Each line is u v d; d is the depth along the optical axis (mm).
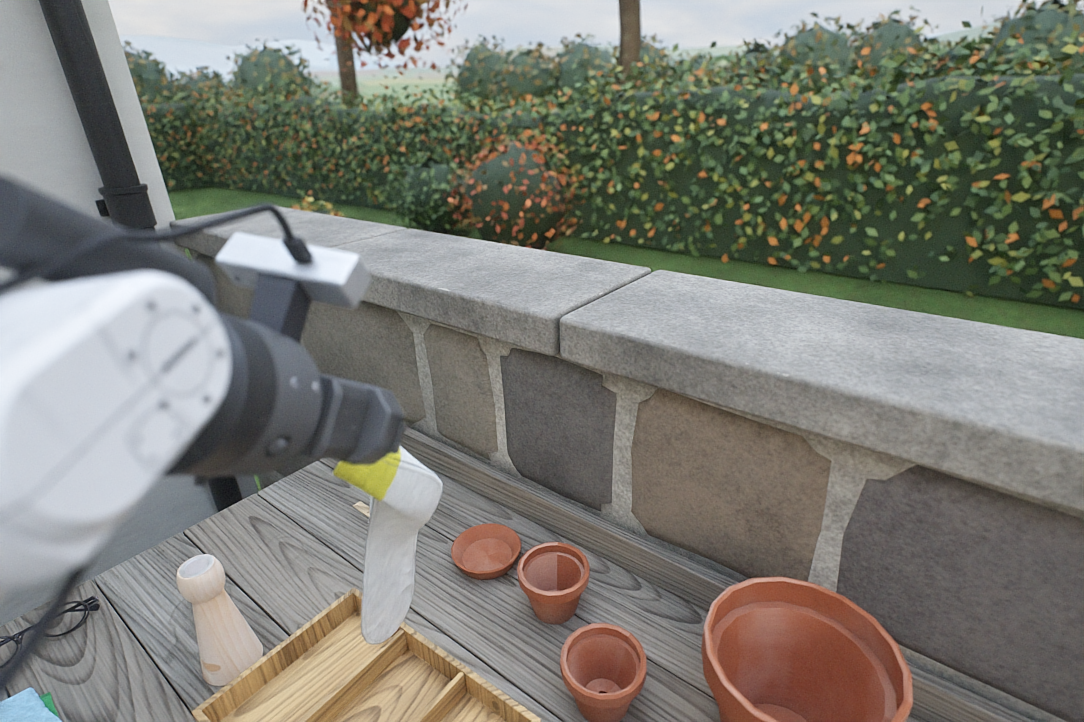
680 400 675
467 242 1090
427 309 871
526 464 886
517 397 840
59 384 178
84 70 1140
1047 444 445
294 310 350
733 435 640
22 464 165
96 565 1450
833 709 565
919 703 589
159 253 271
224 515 930
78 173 1237
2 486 161
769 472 630
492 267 927
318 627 692
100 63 1167
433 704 590
